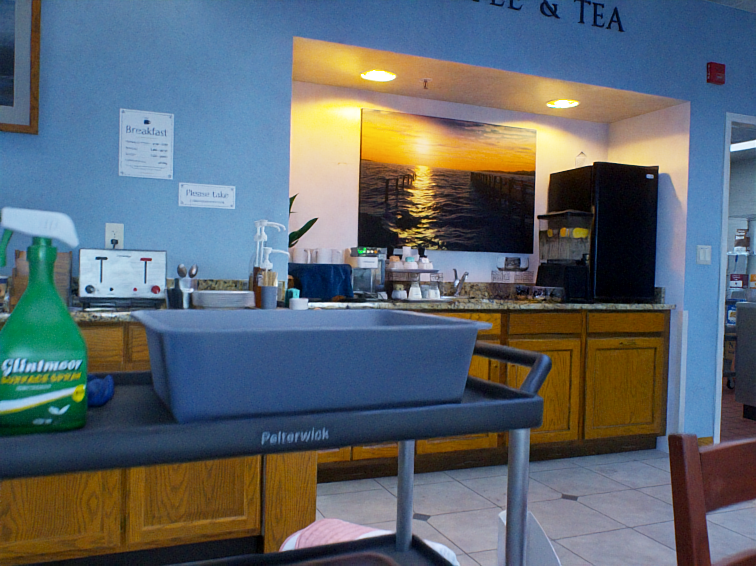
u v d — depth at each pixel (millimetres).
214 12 2896
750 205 7805
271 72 3000
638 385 3971
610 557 2537
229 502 2357
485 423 945
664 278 4128
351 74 3607
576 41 3634
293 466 2429
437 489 3285
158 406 973
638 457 3958
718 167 4066
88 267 2403
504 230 4270
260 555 1244
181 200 2864
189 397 832
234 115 2943
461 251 4198
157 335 938
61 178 2687
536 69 3540
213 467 2332
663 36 3869
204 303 2349
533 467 3700
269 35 2991
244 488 2383
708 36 4004
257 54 2973
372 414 868
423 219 4048
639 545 2657
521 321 3638
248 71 2960
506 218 4273
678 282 4026
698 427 4068
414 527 2789
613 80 3739
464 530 2770
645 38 3818
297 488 2437
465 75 3570
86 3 2702
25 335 781
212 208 2919
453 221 4128
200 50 2879
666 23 3875
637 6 3789
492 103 4145
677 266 4035
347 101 3880
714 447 867
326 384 899
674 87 3912
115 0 2743
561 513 2995
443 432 916
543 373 1069
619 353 3911
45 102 2656
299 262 3386
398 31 3230
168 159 2838
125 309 2336
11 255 2627
